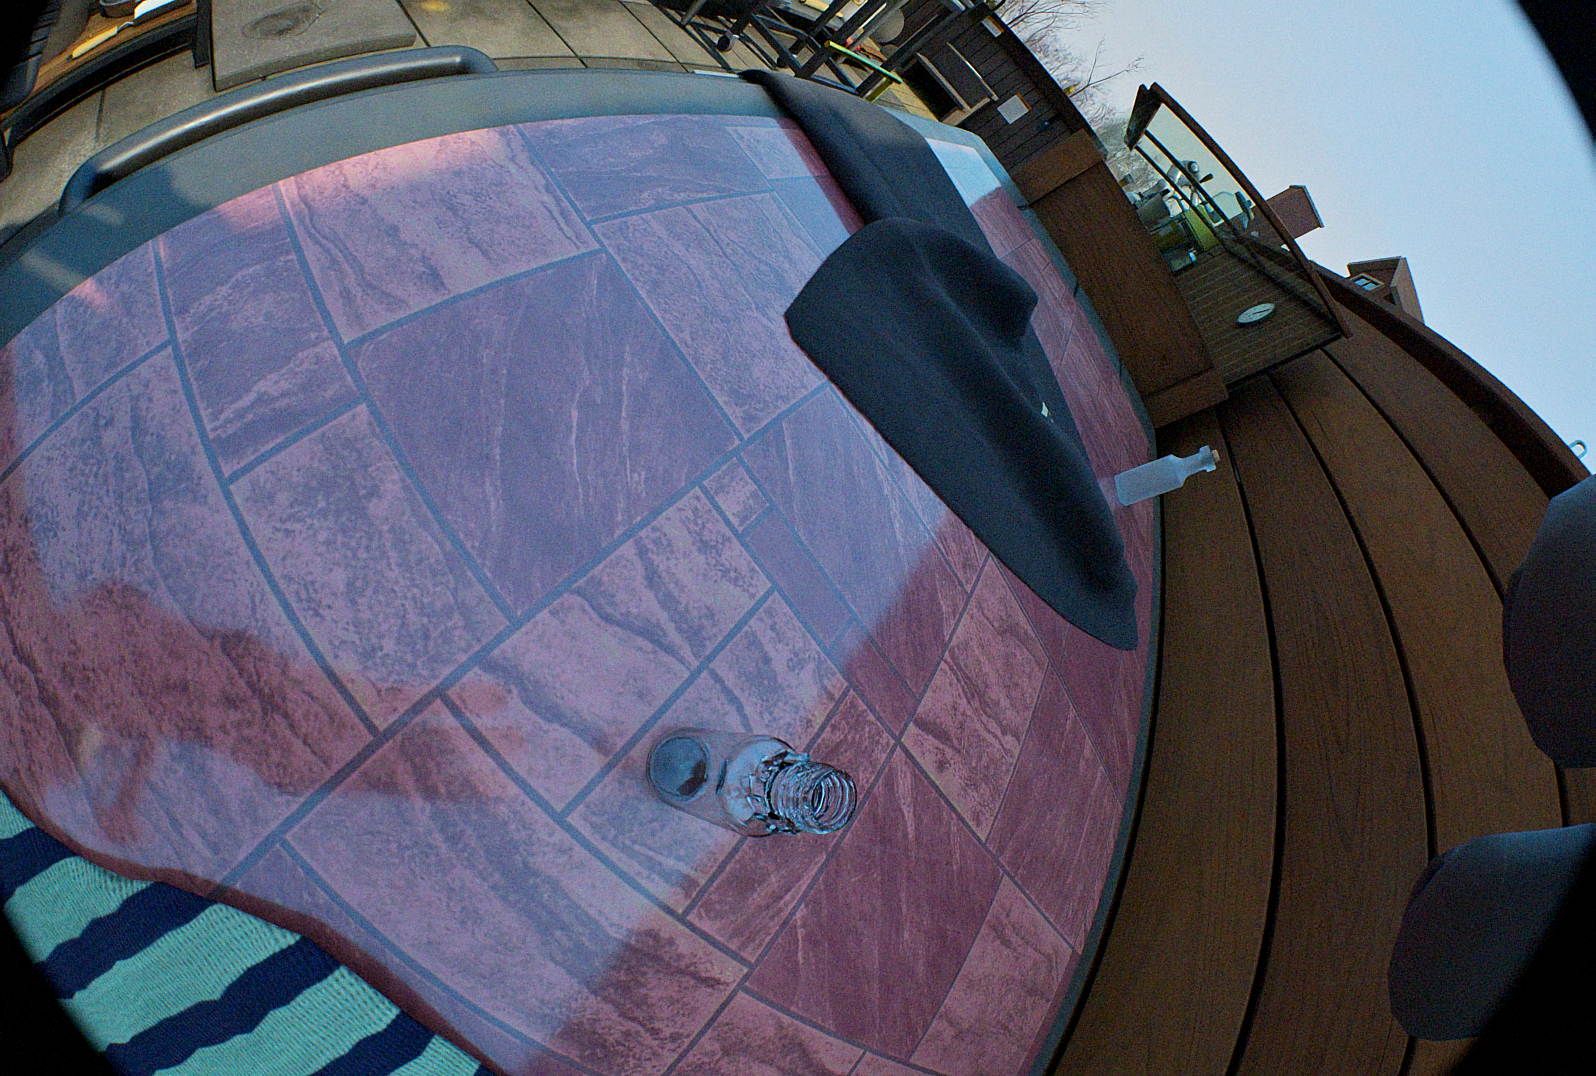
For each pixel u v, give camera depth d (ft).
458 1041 0.196
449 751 0.298
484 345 0.407
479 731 0.317
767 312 0.658
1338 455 1.586
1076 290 2.316
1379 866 0.462
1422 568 0.886
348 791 0.240
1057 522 0.975
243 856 0.167
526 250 0.459
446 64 0.522
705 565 0.485
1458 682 0.551
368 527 0.309
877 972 0.435
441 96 0.436
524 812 0.314
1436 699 0.600
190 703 0.180
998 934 0.568
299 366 0.294
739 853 0.404
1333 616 1.136
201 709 0.185
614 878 0.333
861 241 0.837
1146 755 1.391
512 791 0.315
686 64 4.545
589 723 0.371
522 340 0.433
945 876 0.543
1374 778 0.649
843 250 0.808
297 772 0.221
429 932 0.232
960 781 0.612
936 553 0.723
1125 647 1.150
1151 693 1.261
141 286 0.189
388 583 0.308
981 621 0.746
